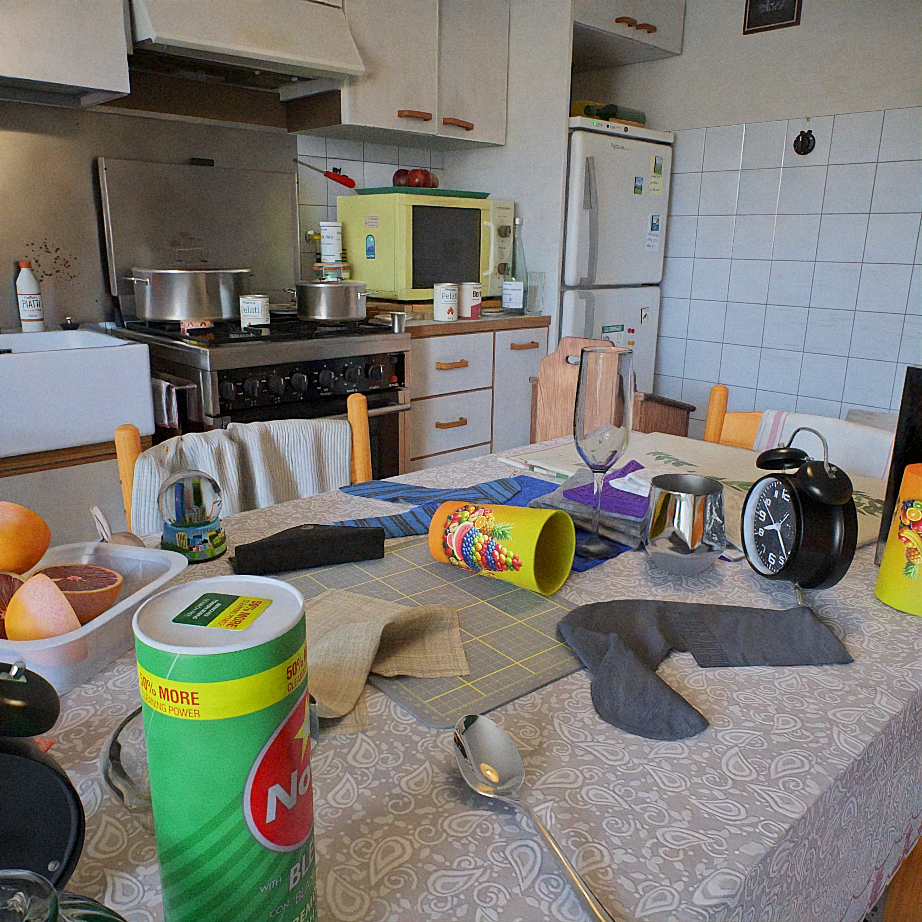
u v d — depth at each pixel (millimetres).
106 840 435
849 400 2601
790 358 2720
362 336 2062
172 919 327
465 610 707
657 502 781
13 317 2036
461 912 392
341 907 394
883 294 2471
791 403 2745
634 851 432
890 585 732
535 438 2269
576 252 2582
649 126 2967
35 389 1694
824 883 522
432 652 631
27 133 1973
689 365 3009
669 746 525
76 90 1936
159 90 2161
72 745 515
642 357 2965
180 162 2245
